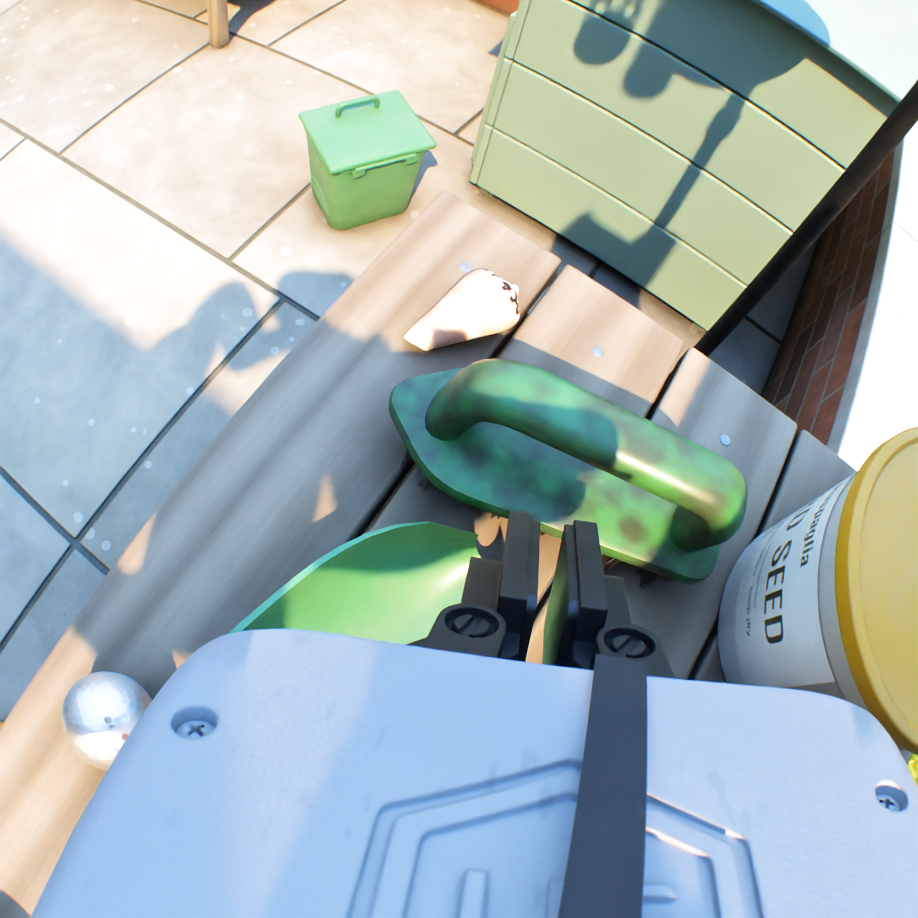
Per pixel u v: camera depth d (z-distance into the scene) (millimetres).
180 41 1539
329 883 51
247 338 1248
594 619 122
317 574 262
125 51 1503
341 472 320
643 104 1032
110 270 1249
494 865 56
